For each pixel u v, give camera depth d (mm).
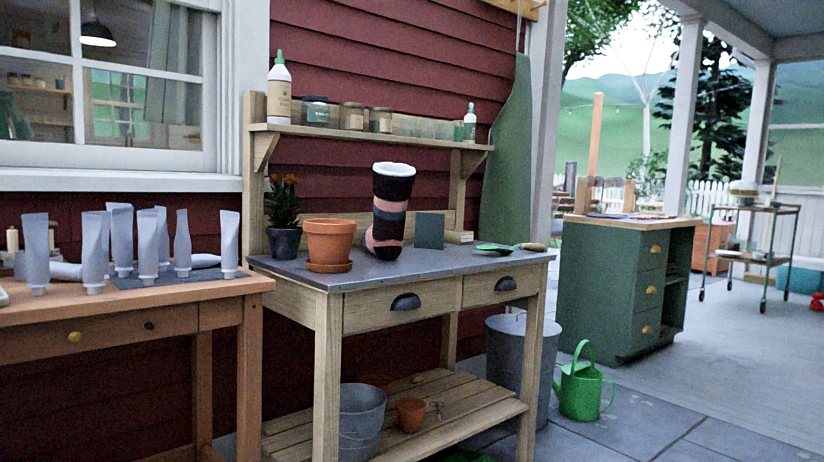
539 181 2883
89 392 1298
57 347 922
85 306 919
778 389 2636
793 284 5045
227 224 1136
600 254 2830
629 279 2718
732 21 4466
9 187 1104
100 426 1325
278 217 1406
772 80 5367
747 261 4233
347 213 1657
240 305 1146
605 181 3167
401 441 1508
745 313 4156
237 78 1437
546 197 2923
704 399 2472
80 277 1043
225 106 1462
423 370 2103
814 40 5039
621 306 2758
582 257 2911
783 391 2614
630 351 2757
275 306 1366
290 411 1701
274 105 1355
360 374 1889
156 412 1414
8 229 1151
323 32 1608
